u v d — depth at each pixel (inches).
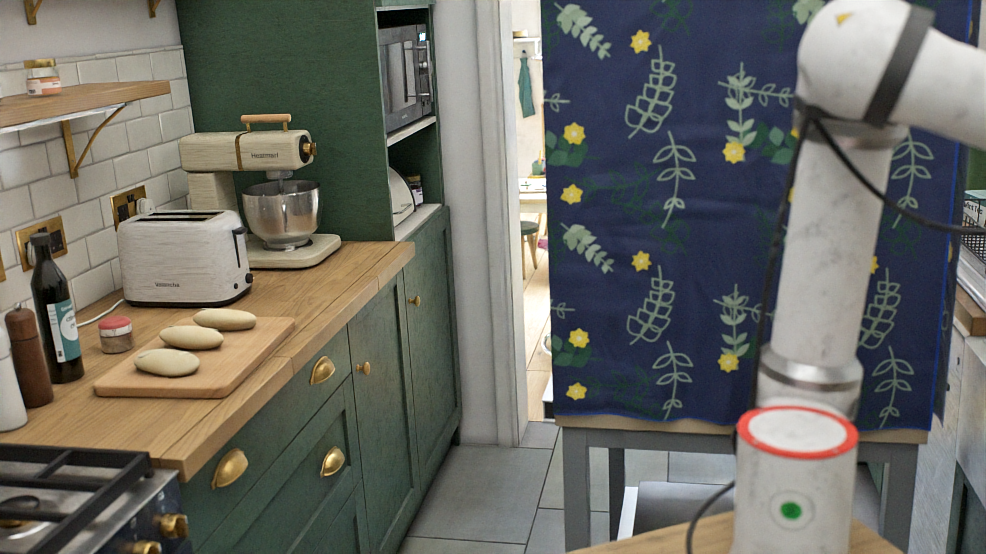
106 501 48.02
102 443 55.43
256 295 83.01
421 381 109.35
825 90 32.67
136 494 50.45
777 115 52.79
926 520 84.24
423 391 110.25
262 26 95.44
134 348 71.23
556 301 59.25
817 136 36.64
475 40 114.31
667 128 54.43
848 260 37.75
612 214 57.15
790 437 35.94
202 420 57.91
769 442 35.64
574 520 64.83
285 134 89.37
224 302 79.96
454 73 116.05
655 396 59.46
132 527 48.68
